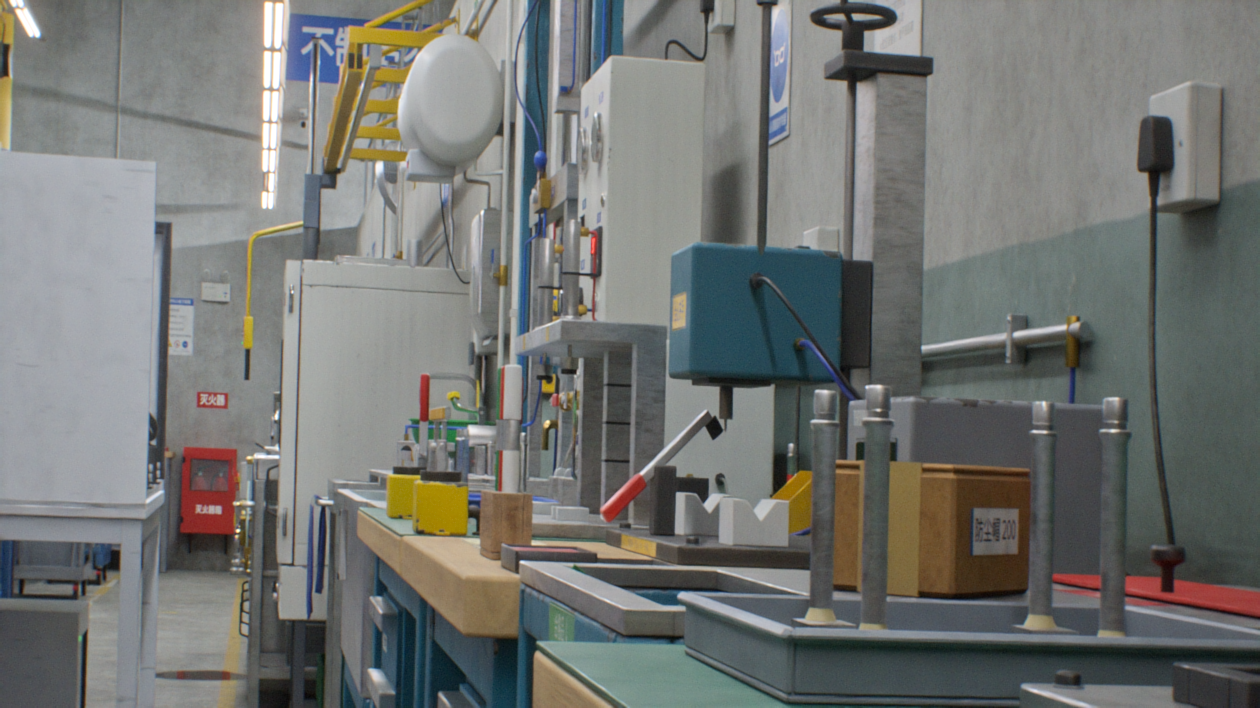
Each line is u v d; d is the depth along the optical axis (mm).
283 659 8812
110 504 5103
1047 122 2291
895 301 2223
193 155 19412
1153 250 1897
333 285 7615
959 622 1096
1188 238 1932
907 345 2224
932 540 1384
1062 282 2234
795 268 2177
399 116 7475
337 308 7615
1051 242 2269
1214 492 1865
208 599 15790
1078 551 1817
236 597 16121
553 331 2609
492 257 7074
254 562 8340
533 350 2851
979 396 2482
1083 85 2192
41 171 5077
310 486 7584
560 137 6701
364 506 4056
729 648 969
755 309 2167
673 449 2256
